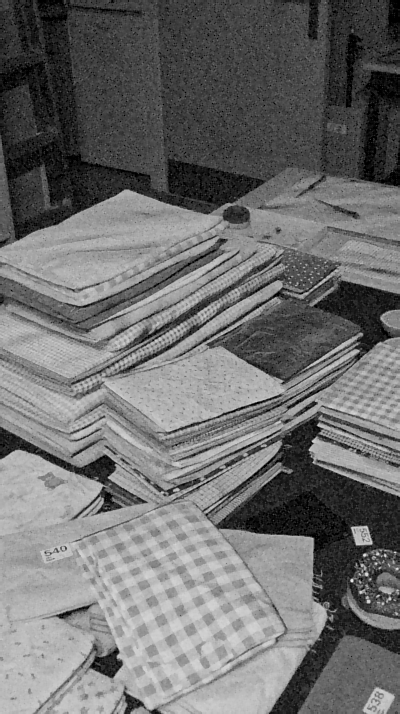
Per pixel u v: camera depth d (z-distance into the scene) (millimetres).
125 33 4239
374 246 2002
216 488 1202
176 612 962
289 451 1363
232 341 1415
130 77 4343
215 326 1475
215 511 1211
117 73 4376
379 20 3970
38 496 1156
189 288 1370
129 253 1313
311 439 1388
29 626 967
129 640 947
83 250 1326
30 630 962
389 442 1259
